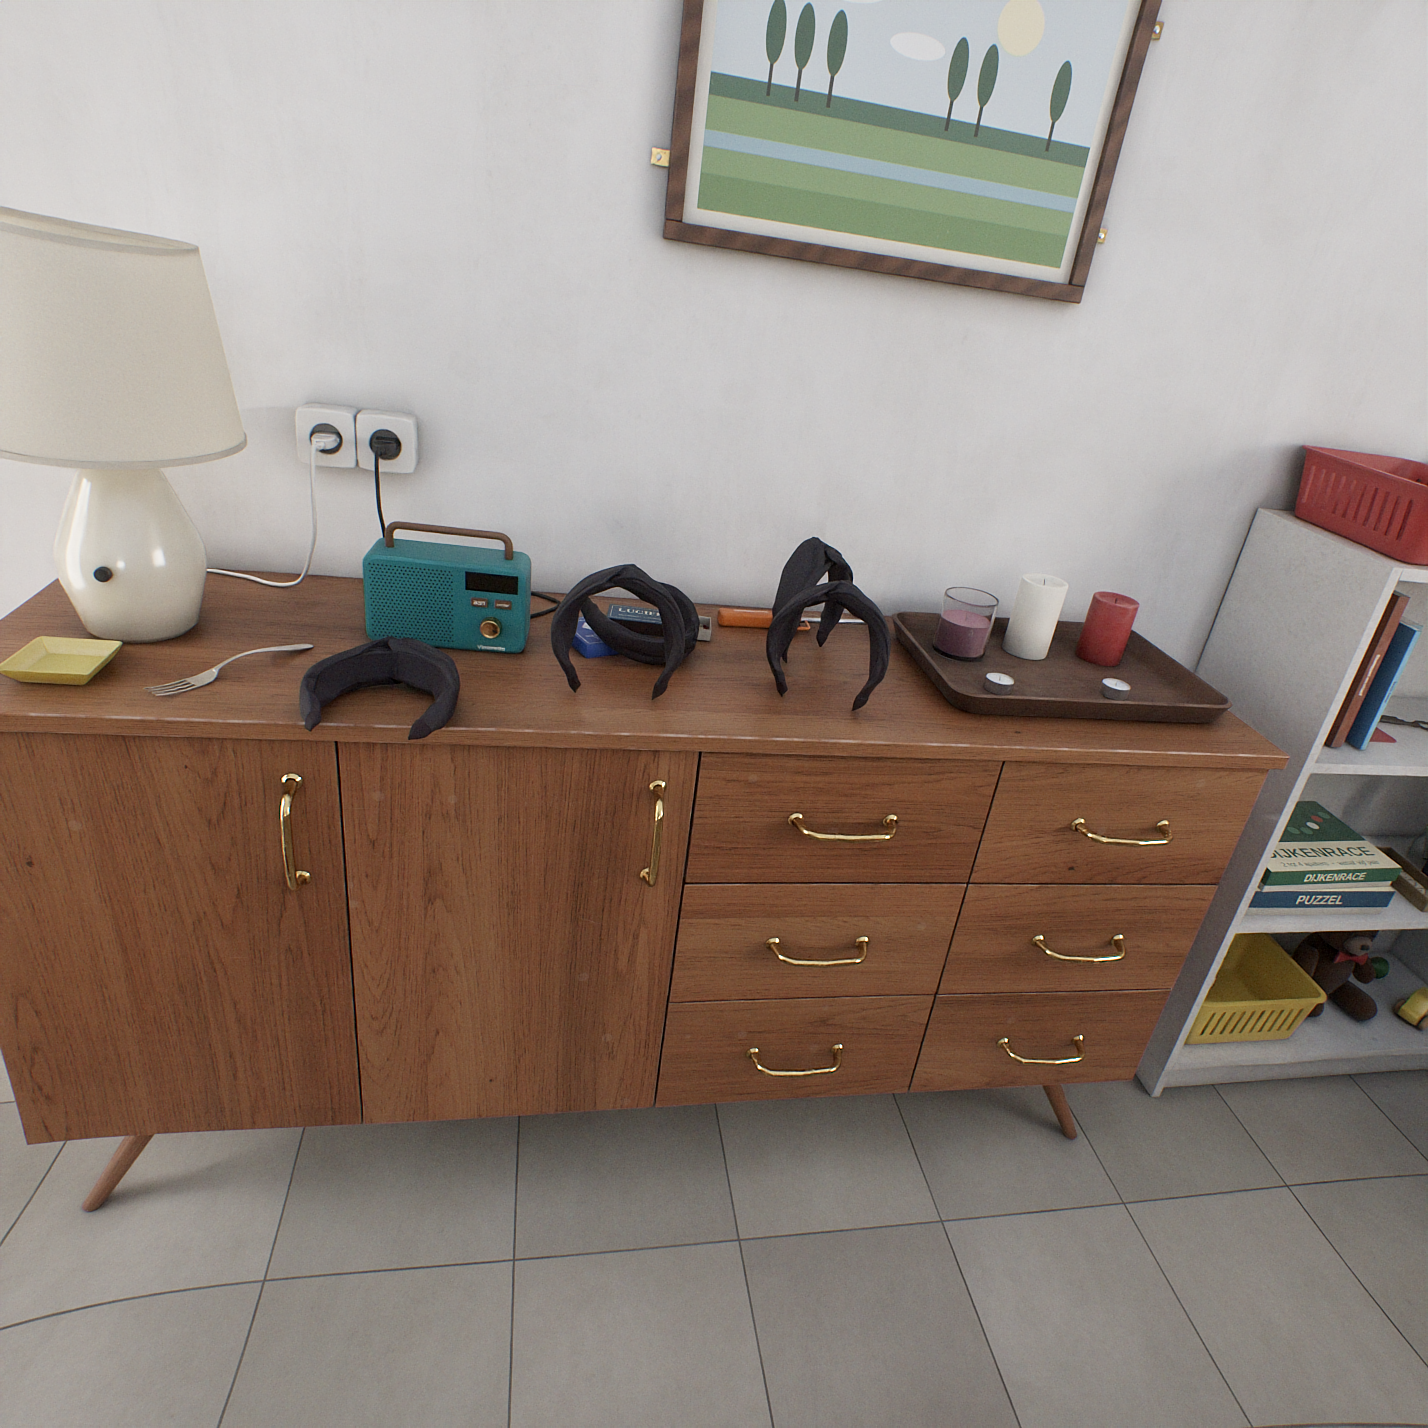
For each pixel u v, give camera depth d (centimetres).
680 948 123.4
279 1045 118.2
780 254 123.9
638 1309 130.6
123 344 90.3
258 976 112.7
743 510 141.5
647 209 120.7
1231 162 131.4
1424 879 180.0
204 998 112.8
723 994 128.7
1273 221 136.3
